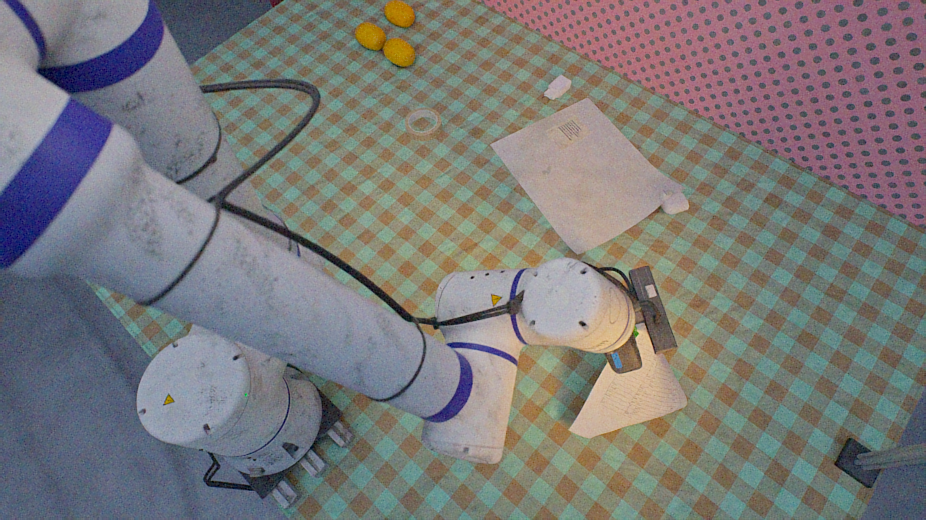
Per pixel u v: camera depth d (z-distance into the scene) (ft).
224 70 4.777
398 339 1.592
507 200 3.916
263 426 2.565
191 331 2.524
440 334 3.454
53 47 1.047
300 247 2.726
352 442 3.166
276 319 1.286
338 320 1.412
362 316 1.488
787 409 3.097
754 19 3.359
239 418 2.330
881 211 3.674
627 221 3.754
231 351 2.377
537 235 3.759
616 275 3.573
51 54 1.103
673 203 3.696
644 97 4.306
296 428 2.898
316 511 2.999
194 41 9.528
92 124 0.984
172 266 1.099
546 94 4.319
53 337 6.912
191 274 1.127
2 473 6.128
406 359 1.609
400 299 3.591
